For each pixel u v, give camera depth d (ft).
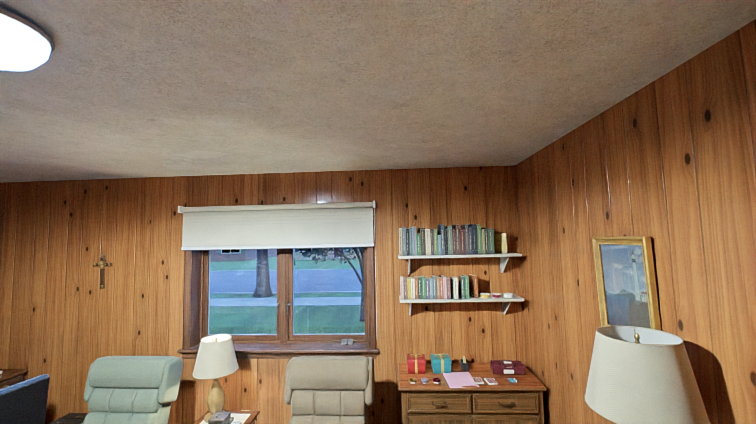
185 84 4.106
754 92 3.061
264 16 2.890
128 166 8.431
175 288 9.581
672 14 2.956
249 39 3.217
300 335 9.832
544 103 4.950
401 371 8.373
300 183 9.621
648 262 4.303
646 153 4.430
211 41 3.233
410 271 9.231
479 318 9.043
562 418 6.910
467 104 4.934
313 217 9.371
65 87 4.094
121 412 7.391
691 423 3.196
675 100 3.943
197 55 3.471
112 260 9.754
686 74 3.781
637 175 4.608
